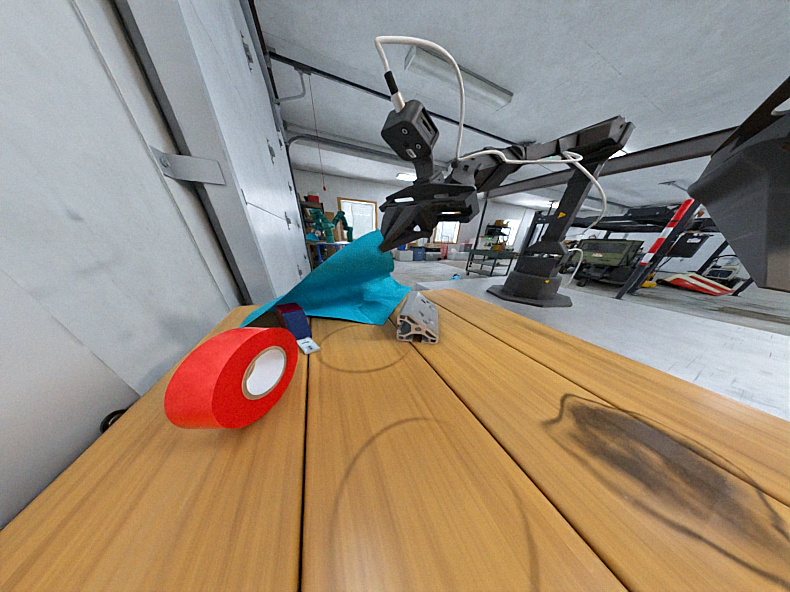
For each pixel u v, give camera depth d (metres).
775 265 0.057
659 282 4.186
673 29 1.398
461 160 0.244
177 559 0.064
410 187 0.243
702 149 2.215
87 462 0.089
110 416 0.119
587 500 0.084
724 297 3.519
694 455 0.104
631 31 1.424
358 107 2.412
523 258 0.509
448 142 3.179
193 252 0.373
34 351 0.094
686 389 0.153
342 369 0.158
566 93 2.035
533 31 1.454
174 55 0.297
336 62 1.795
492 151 0.237
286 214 1.484
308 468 0.091
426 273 4.534
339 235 6.037
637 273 2.813
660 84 1.870
